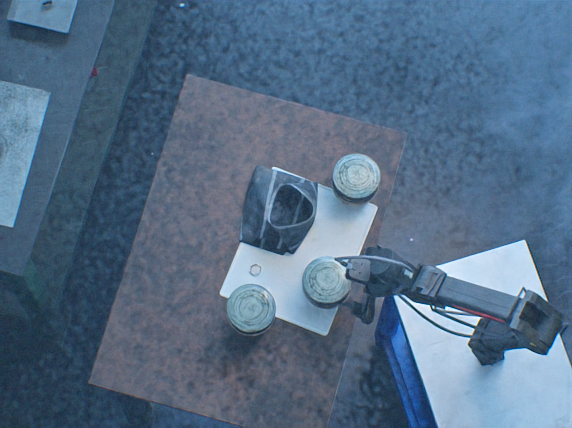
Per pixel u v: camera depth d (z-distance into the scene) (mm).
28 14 3665
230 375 3627
